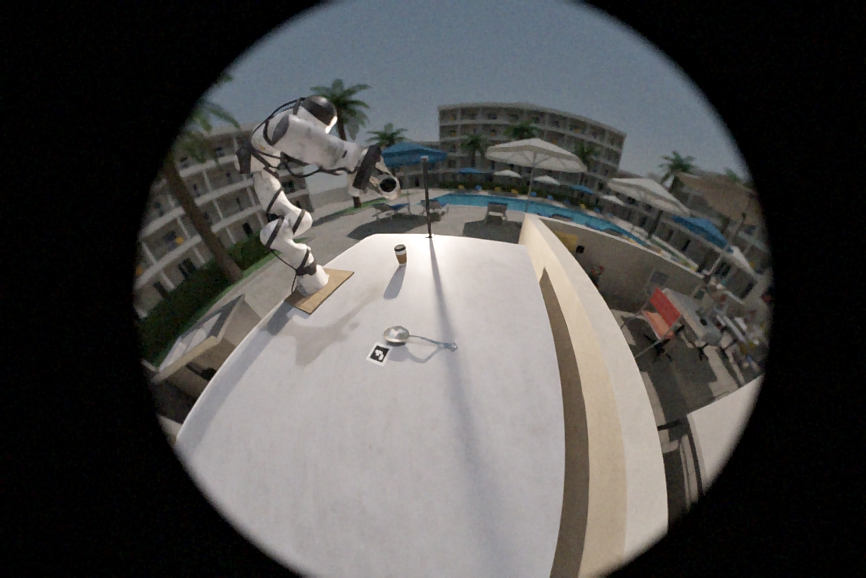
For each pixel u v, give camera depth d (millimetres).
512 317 518
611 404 232
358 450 213
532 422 267
